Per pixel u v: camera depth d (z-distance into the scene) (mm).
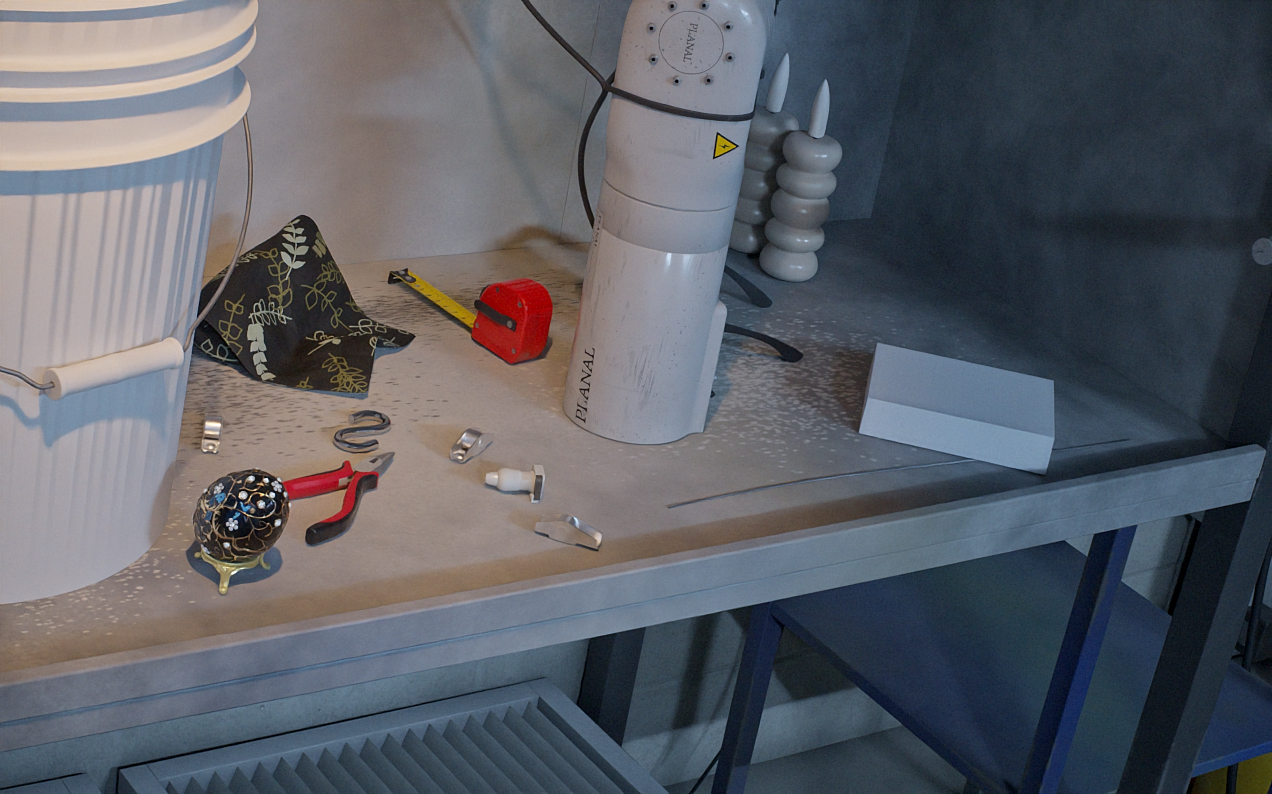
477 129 1827
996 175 1978
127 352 1260
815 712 2804
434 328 1733
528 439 1596
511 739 2410
